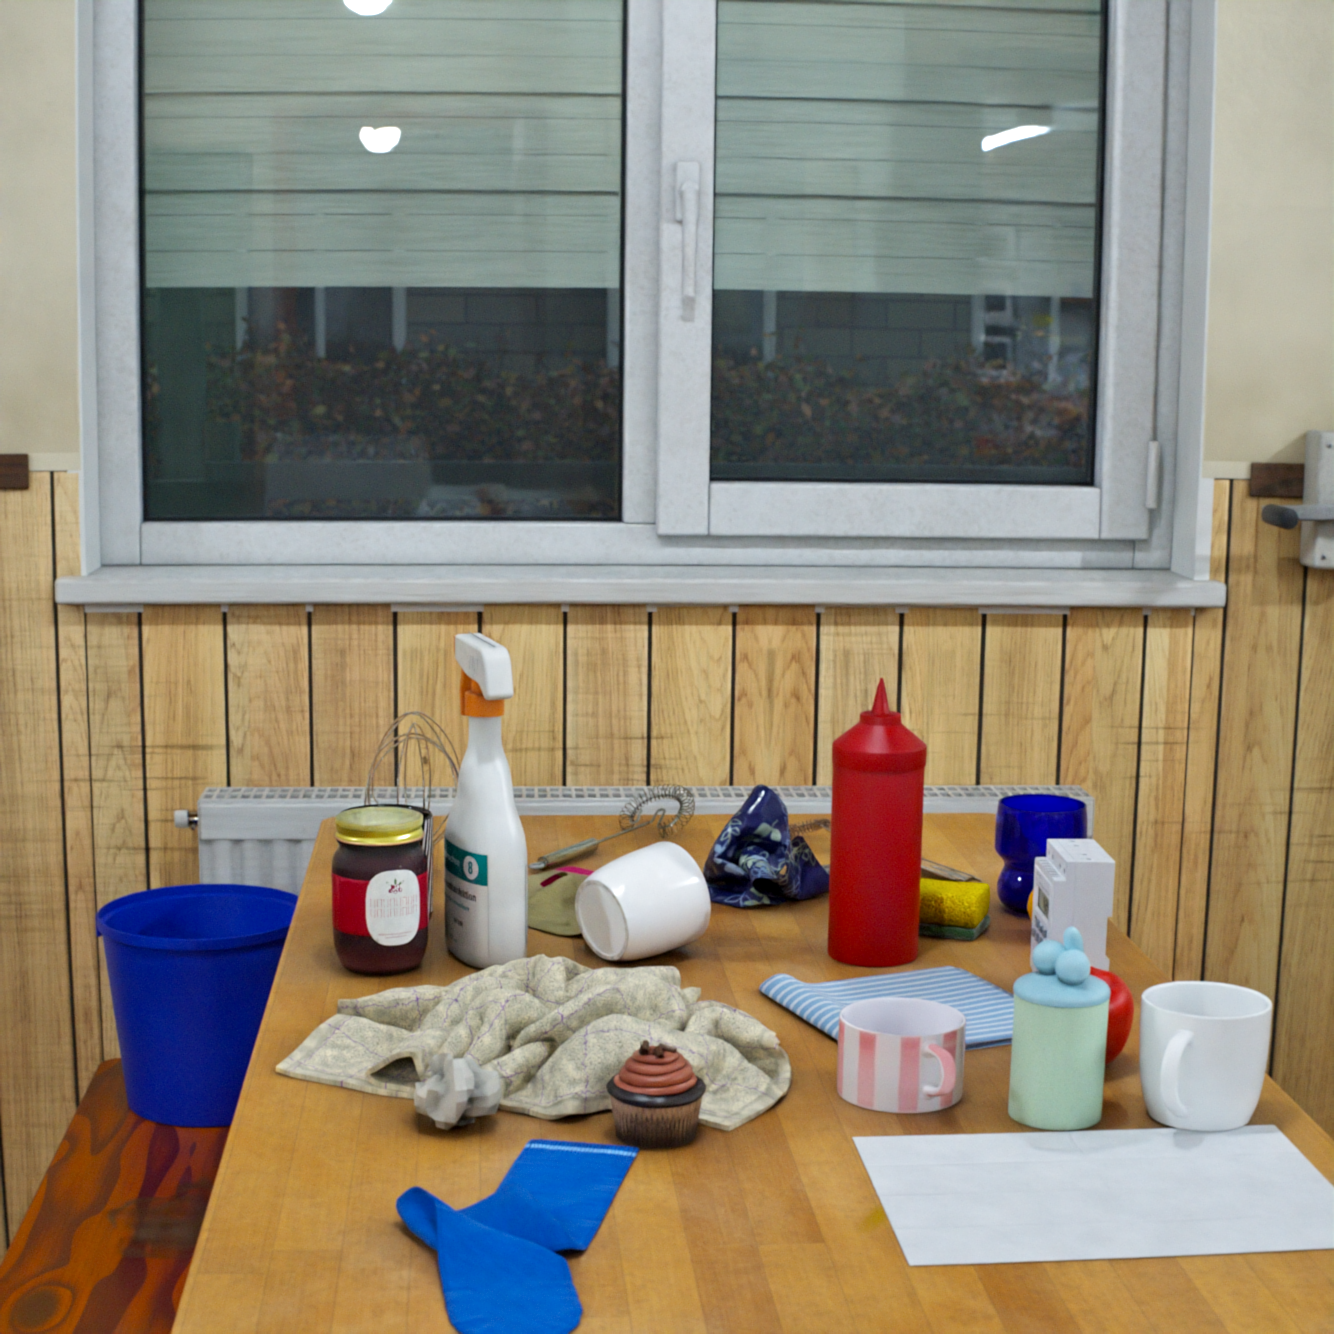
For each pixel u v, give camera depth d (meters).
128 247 2.572
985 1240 1.337
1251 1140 1.500
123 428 2.613
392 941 1.843
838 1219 1.370
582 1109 1.532
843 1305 1.249
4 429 2.511
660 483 2.646
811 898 2.123
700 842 2.341
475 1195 1.401
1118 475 2.680
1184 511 2.672
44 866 2.613
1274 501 2.624
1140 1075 1.550
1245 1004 1.562
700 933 1.923
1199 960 2.731
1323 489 2.572
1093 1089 1.524
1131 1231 1.350
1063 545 2.715
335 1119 1.529
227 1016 2.257
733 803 2.551
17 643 2.560
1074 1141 1.500
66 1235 2.008
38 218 2.467
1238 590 2.643
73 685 2.574
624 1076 1.491
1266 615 2.651
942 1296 1.261
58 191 2.462
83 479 2.529
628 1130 1.487
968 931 1.983
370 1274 1.282
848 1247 1.329
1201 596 2.611
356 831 1.830
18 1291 1.888
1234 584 2.641
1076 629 2.639
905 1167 1.453
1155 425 2.693
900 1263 1.306
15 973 2.637
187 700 2.586
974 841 2.358
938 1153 1.478
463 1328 1.210
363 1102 1.563
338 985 1.833
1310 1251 1.319
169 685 2.581
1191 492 2.643
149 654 2.572
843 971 1.890
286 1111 1.542
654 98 2.578
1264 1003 1.539
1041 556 2.716
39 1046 2.657
